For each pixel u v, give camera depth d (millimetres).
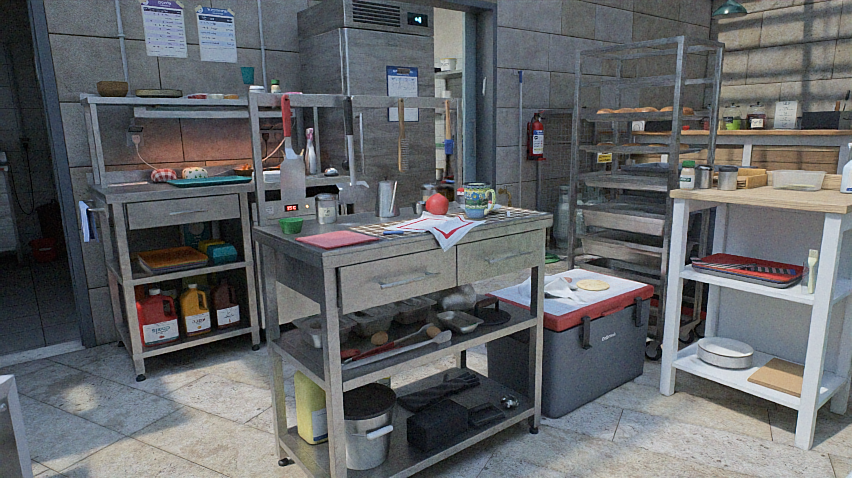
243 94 3271
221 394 2421
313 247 1420
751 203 1954
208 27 3090
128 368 2702
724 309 2502
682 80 2375
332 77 3098
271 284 1762
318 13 3122
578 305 2202
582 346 2186
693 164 2159
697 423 2128
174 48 2999
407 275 1538
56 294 3958
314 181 2928
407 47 3176
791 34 5923
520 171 4798
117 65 2847
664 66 6090
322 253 1357
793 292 1945
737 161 4548
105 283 2967
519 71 4635
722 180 2153
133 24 2863
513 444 2007
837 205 1750
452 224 1693
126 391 2464
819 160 4087
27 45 5074
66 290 4055
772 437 2031
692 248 2894
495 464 1890
